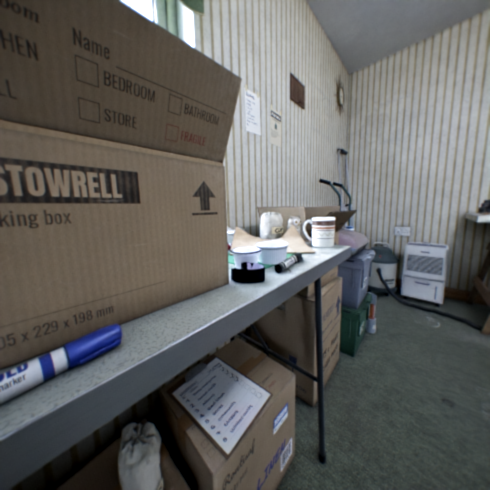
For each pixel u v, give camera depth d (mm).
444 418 927
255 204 1324
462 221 1996
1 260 175
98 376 170
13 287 181
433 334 1530
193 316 263
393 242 2412
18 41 156
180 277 300
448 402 1001
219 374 756
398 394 1052
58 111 188
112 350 202
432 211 2140
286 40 1456
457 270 2059
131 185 244
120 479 444
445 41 1939
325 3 1654
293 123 1611
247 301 301
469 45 1840
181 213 294
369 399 1030
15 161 176
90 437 720
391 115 2290
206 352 244
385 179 2397
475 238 1948
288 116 1548
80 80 187
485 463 762
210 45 979
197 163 307
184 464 600
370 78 2388
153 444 462
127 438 467
